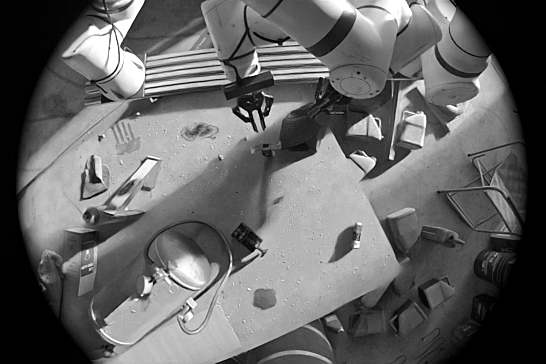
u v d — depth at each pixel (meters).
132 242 0.814
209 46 1.583
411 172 1.713
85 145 0.844
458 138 1.733
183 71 0.822
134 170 0.835
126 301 0.536
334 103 0.589
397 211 1.676
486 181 1.690
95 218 0.653
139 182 0.743
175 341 0.783
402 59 0.456
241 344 0.784
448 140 1.732
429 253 1.663
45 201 0.827
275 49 0.827
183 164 0.836
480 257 1.609
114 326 0.574
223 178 0.831
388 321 1.625
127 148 0.841
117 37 0.610
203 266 0.671
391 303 1.636
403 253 1.605
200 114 0.850
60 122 1.760
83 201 0.826
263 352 1.139
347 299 0.795
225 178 0.831
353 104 1.550
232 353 0.781
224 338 0.784
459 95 0.591
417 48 0.433
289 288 0.800
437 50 0.519
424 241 1.671
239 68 0.538
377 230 0.814
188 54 0.828
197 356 0.779
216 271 0.805
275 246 0.811
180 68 0.823
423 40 0.418
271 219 0.819
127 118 0.851
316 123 0.690
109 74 0.678
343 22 0.298
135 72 0.766
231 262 0.796
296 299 0.797
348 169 0.832
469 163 1.716
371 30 0.325
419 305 1.632
